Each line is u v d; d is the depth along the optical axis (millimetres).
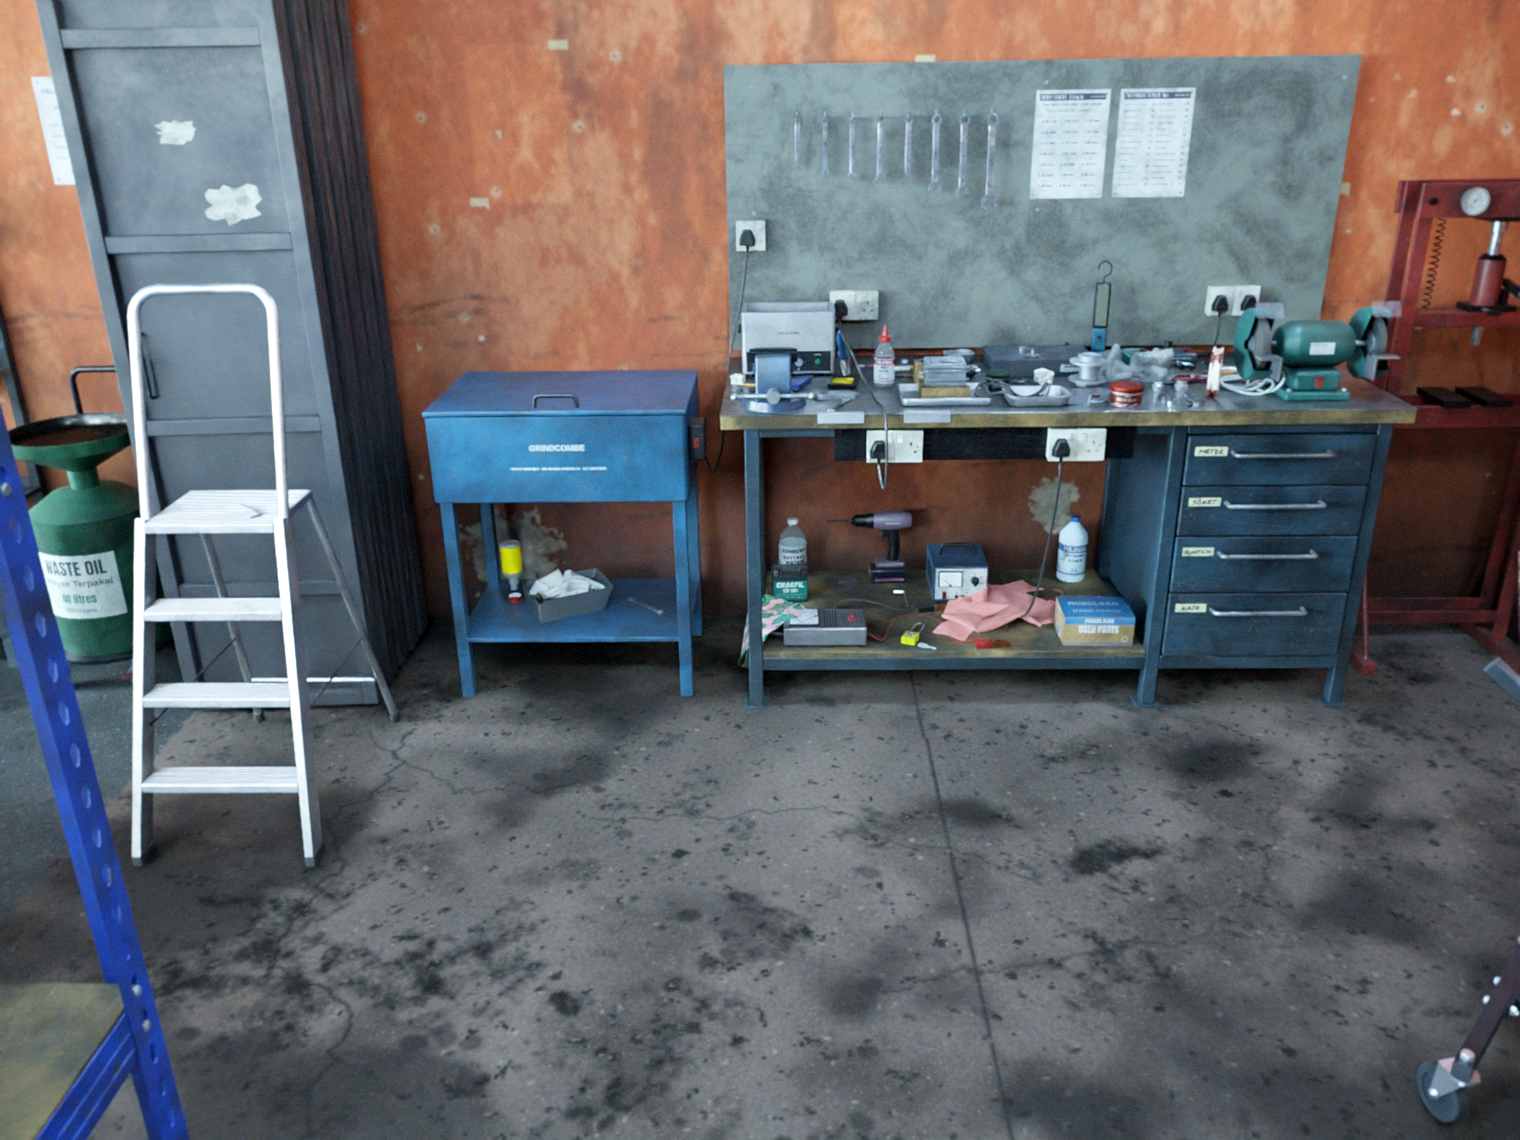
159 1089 1111
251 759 3336
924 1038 2335
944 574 3742
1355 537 3315
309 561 3444
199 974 2536
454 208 3669
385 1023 2396
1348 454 3226
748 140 3535
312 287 3129
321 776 3249
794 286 3691
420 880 2821
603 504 4018
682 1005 2429
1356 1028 2341
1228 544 3331
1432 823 2966
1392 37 3431
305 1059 2311
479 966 2545
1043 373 3396
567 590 3720
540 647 3961
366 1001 2454
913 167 3552
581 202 3653
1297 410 3131
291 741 3424
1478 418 3520
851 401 3282
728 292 3745
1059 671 3744
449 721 3515
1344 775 3172
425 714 3556
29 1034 1005
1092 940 2589
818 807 3074
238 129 3007
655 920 2674
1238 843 2903
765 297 3706
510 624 3665
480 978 2511
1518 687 2044
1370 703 3526
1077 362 3363
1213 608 3393
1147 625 3458
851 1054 2300
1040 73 3448
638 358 3830
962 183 3534
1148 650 3467
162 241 3072
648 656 3887
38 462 3476
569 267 3727
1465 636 3926
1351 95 3451
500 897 2758
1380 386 3611
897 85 3469
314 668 3571
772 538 4050
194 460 3318
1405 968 2494
